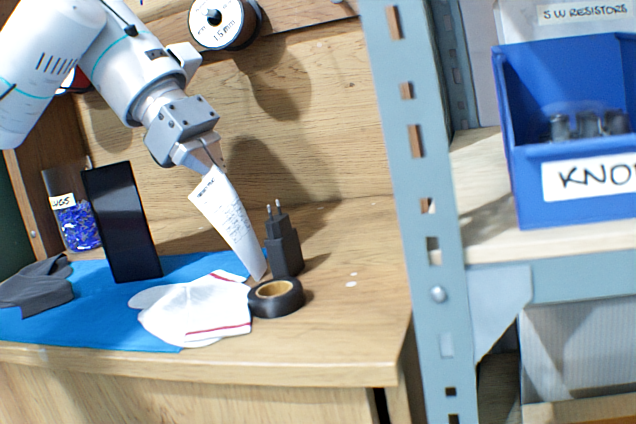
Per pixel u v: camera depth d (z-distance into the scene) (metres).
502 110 0.439
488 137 0.717
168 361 0.479
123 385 0.531
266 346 0.474
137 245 0.679
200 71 0.883
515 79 0.576
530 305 0.703
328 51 0.811
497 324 0.388
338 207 0.844
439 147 0.357
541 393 0.739
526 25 0.568
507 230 0.394
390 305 0.502
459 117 0.802
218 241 0.800
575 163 0.358
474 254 0.379
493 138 0.705
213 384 0.488
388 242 0.658
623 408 0.552
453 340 0.401
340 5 0.764
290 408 0.470
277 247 0.594
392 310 0.492
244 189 0.931
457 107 0.798
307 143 0.870
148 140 0.621
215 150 0.632
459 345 0.401
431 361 0.412
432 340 0.406
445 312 0.395
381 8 0.338
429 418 0.431
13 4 0.834
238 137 0.902
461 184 0.532
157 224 0.974
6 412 0.640
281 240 0.592
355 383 0.425
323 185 0.886
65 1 0.514
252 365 0.450
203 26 0.754
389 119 0.361
